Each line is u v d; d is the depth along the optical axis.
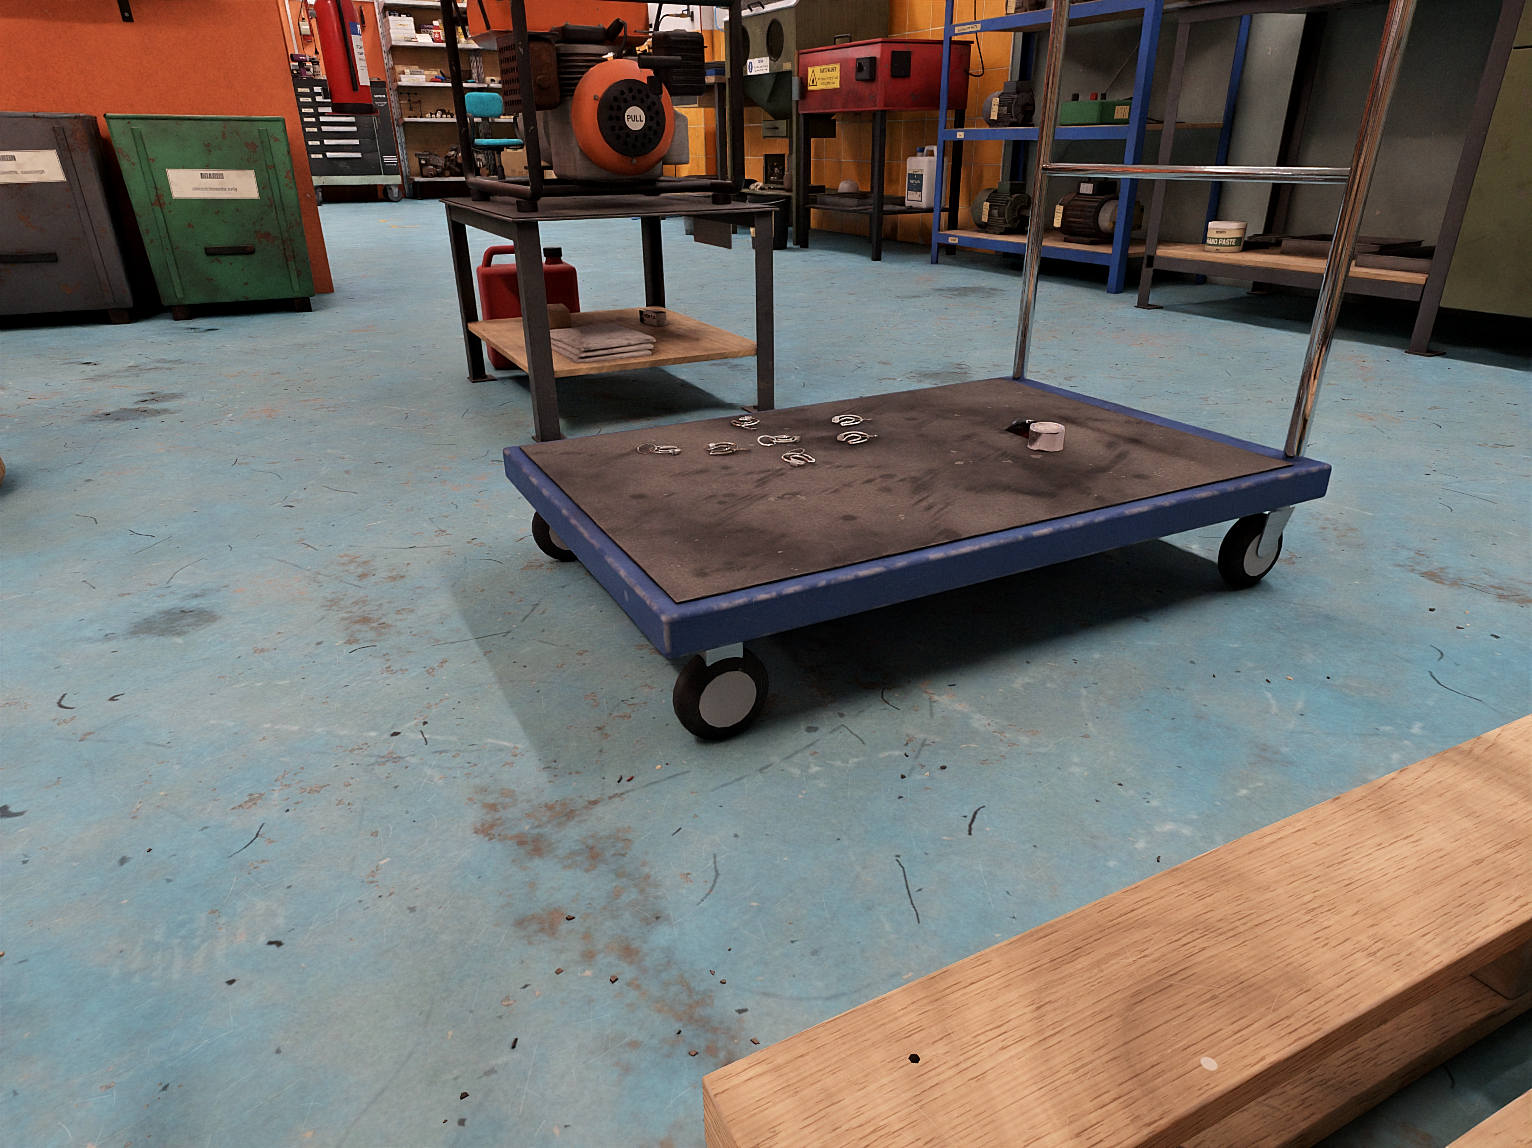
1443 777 0.683
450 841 0.851
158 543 1.485
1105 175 1.439
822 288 3.877
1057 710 1.032
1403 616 1.224
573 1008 0.687
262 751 0.980
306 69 8.704
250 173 3.198
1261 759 0.950
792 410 1.506
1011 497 1.136
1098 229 3.845
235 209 3.216
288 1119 0.616
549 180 2.240
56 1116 0.623
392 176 8.919
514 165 9.557
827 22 5.019
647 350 2.036
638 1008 0.686
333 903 0.785
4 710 1.058
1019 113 4.153
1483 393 2.216
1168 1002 0.509
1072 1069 0.473
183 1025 0.682
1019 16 3.797
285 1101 0.627
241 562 1.416
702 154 7.318
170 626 1.233
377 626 1.226
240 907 0.783
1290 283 2.861
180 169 3.113
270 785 0.928
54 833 0.871
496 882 0.803
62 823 0.883
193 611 1.271
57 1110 0.626
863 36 5.132
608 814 0.881
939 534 1.033
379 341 2.937
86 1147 0.603
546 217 1.794
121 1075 0.647
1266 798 0.895
